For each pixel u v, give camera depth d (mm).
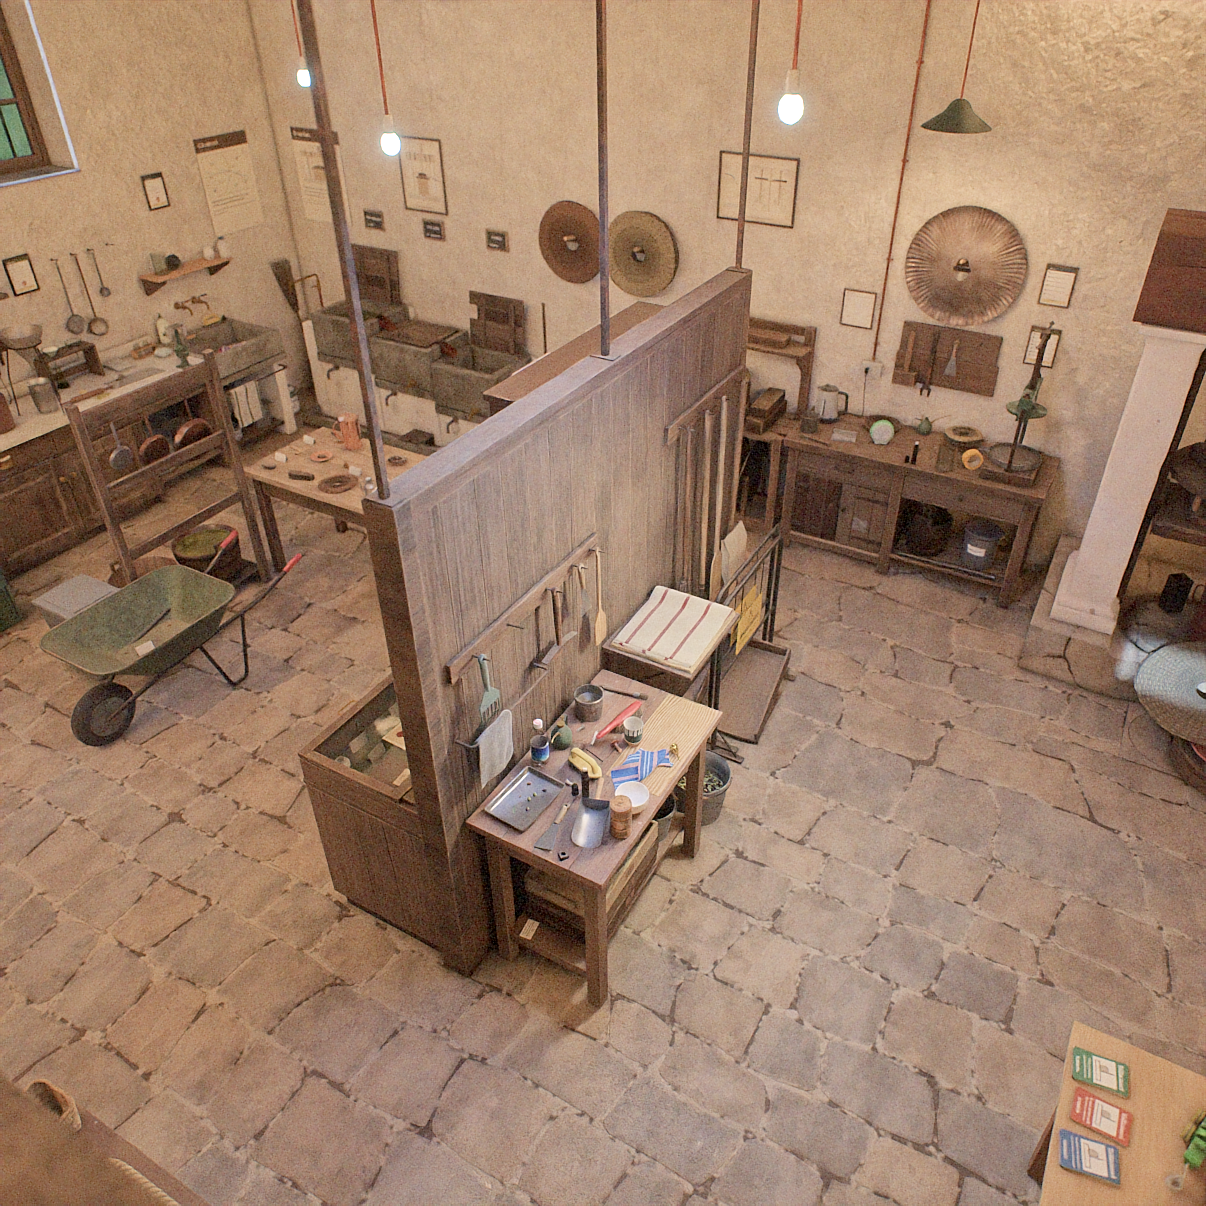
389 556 2776
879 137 5536
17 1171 1257
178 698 5326
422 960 3987
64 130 6336
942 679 5465
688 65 5860
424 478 2812
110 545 6624
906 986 3895
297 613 5978
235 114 7376
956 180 5453
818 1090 3551
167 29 6722
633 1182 3290
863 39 5325
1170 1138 2687
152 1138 3406
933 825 4584
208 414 7307
